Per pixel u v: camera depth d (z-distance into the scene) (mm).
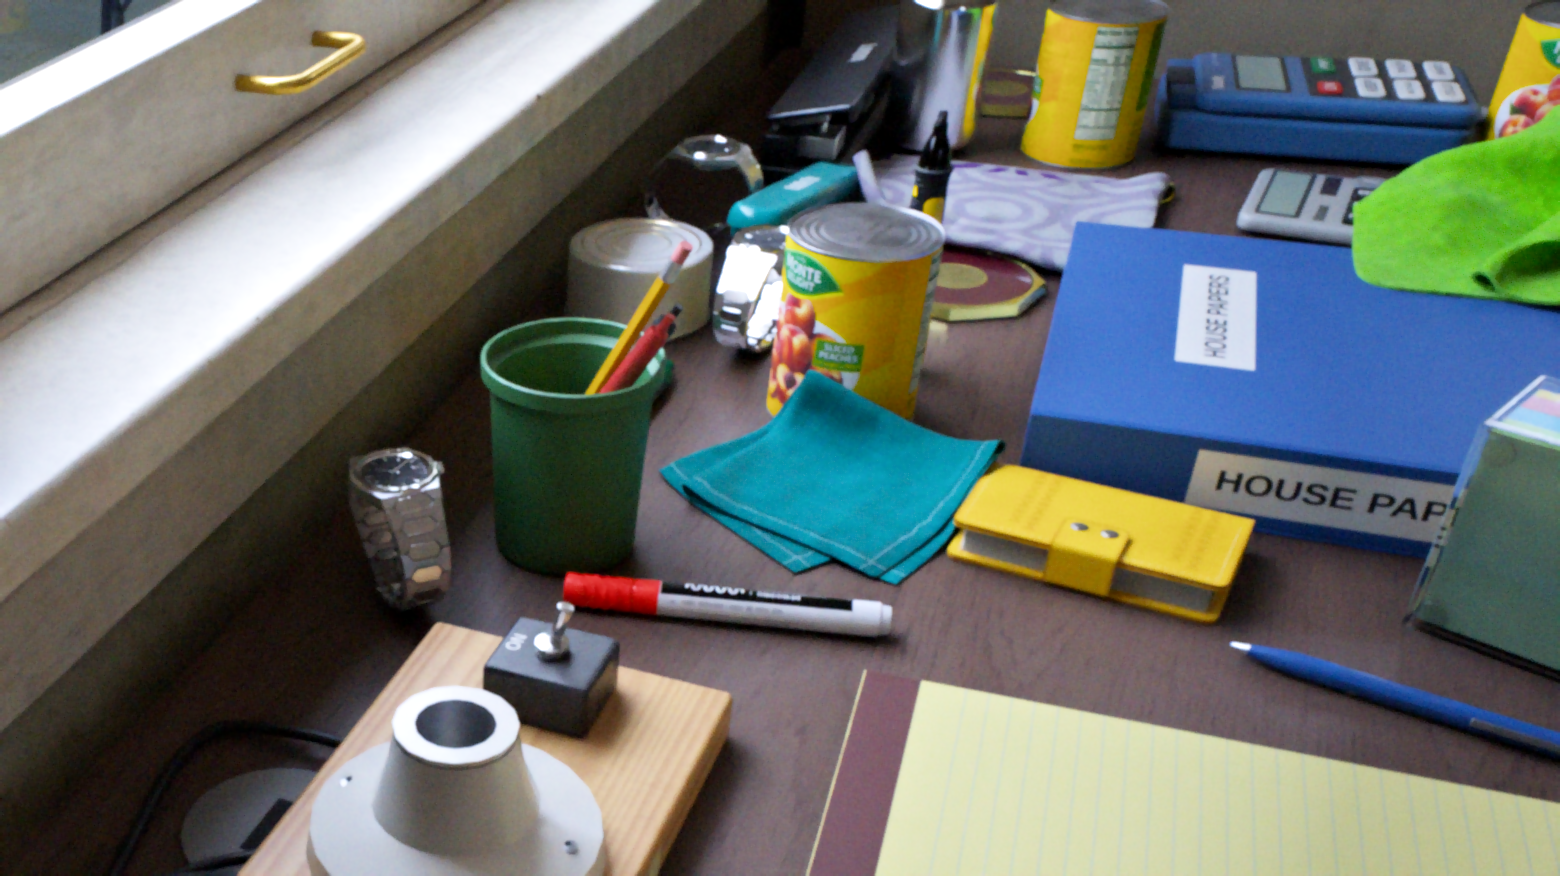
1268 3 1331
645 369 770
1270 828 614
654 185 1114
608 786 630
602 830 596
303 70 872
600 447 746
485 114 878
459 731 597
